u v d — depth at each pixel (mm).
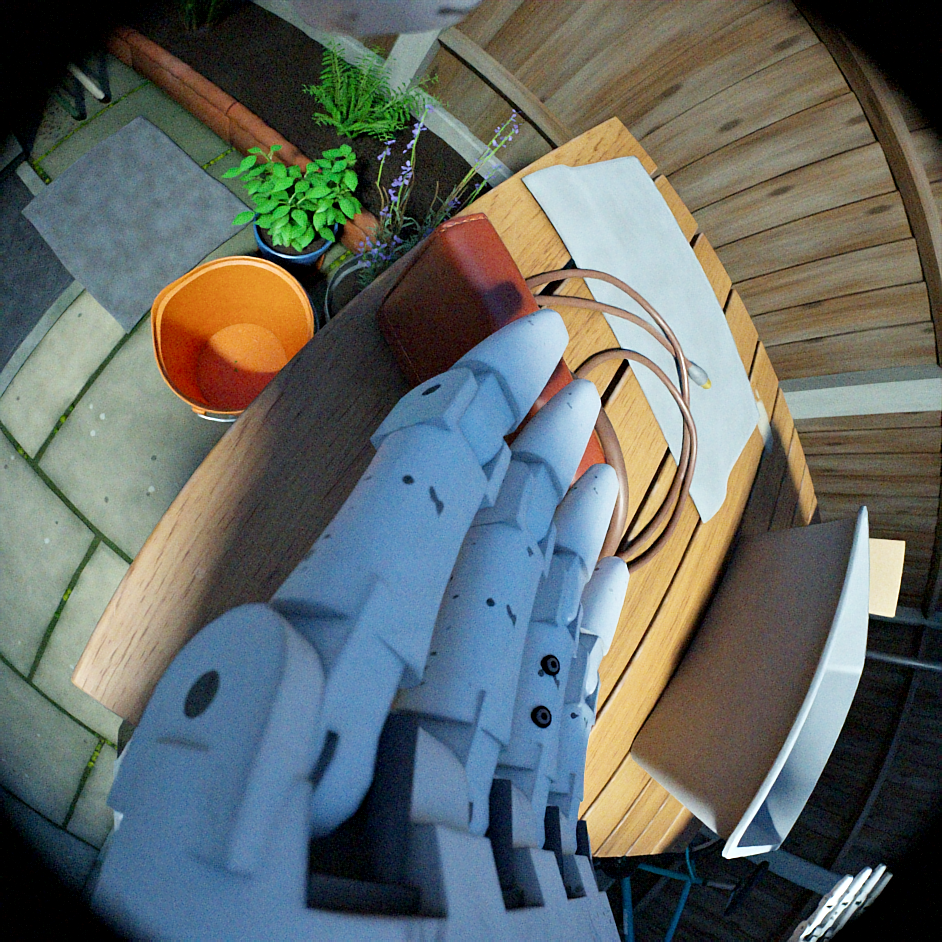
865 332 612
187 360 637
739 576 316
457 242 103
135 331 634
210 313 635
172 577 138
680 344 292
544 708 54
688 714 259
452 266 107
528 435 76
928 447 645
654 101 535
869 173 360
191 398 527
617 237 257
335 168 514
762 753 187
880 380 635
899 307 503
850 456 887
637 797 300
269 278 588
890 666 1026
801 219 544
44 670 502
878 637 1156
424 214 855
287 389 162
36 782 418
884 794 697
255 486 156
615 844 289
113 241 569
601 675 256
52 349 529
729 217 661
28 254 454
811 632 219
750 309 816
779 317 767
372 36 631
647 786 303
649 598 277
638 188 277
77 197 494
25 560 502
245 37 557
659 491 279
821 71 271
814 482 1074
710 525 319
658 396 276
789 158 462
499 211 212
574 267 244
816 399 808
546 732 52
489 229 107
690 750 233
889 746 803
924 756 653
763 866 706
